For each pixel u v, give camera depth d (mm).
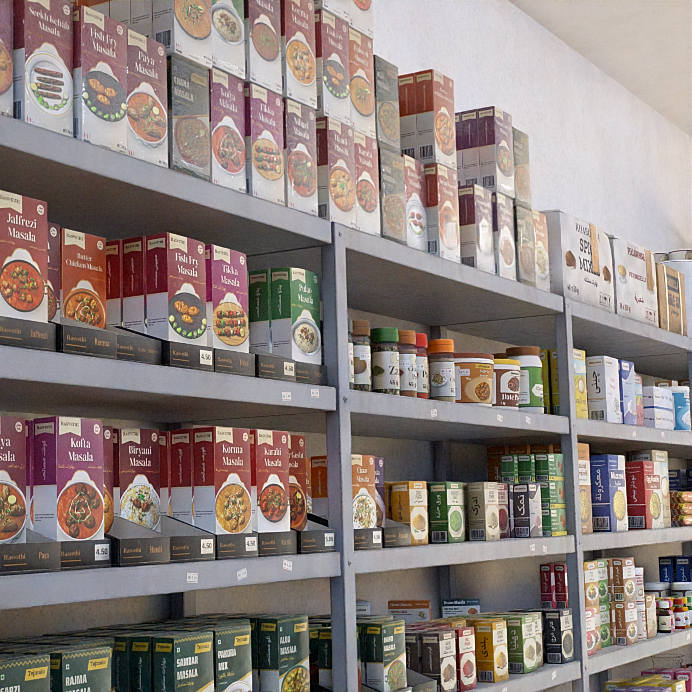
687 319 3796
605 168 4194
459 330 3144
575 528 2861
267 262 2240
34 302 1549
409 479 2937
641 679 3481
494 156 2704
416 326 3024
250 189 1958
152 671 1724
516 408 2705
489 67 3493
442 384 2439
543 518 2798
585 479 2974
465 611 2802
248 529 1872
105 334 1633
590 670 2871
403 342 2311
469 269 2522
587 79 4122
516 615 2681
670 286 3647
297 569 1943
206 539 1779
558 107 3892
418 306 2763
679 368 4156
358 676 2149
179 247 1786
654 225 4569
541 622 2796
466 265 2514
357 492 2124
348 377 2105
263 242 2077
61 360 1559
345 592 2044
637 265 3418
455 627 2445
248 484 1881
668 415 3581
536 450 2959
